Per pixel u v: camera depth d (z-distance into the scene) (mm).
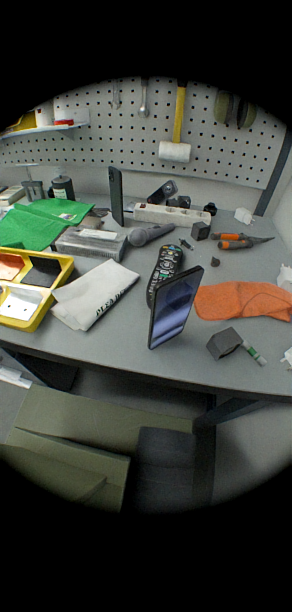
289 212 611
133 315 379
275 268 502
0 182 810
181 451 361
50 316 367
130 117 549
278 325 380
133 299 406
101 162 672
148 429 400
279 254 547
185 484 328
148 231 517
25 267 449
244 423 673
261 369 318
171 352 333
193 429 991
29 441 294
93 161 672
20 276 429
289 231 604
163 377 305
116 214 581
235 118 497
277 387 297
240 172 615
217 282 452
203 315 384
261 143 533
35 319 331
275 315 382
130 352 329
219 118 465
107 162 669
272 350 342
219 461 788
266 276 477
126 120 557
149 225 607
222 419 717
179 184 717
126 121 559
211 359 327
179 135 540
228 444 753
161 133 572
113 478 271
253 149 553
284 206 647
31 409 507
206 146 578
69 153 659
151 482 323
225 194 711
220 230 612
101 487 229
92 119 564
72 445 329
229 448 734
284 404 484
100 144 624
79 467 277
